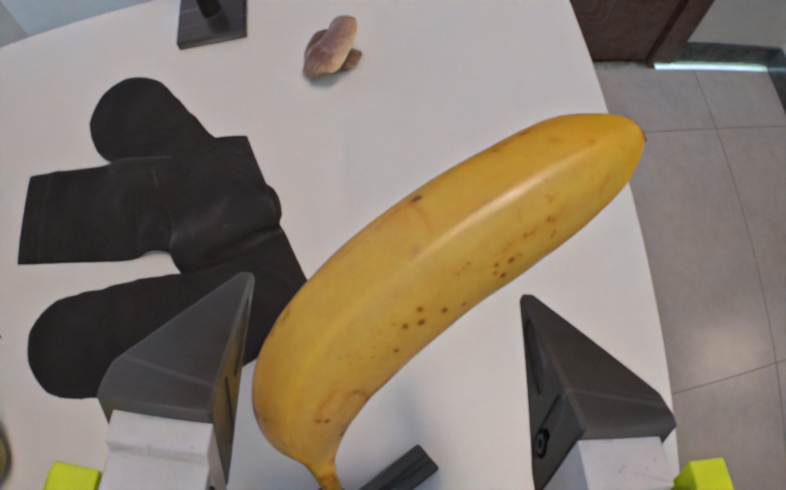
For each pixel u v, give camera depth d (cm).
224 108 43.5
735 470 104.7
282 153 42.3
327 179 41.7
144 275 40.1
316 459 17.1
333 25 40.7
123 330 38.7
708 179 123.2
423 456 34.6
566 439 12.7
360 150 42.2
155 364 12.3
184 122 43.0
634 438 12.2
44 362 38.2
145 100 43.8
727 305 115.0
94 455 36.5
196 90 44.1
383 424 37.1
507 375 37.7
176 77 44.5
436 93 43.4
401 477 34.5
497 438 36.6
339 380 15.5
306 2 46.2
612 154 15.0
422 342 15.8
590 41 122.6
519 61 44.1
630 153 15.5
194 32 44.3
